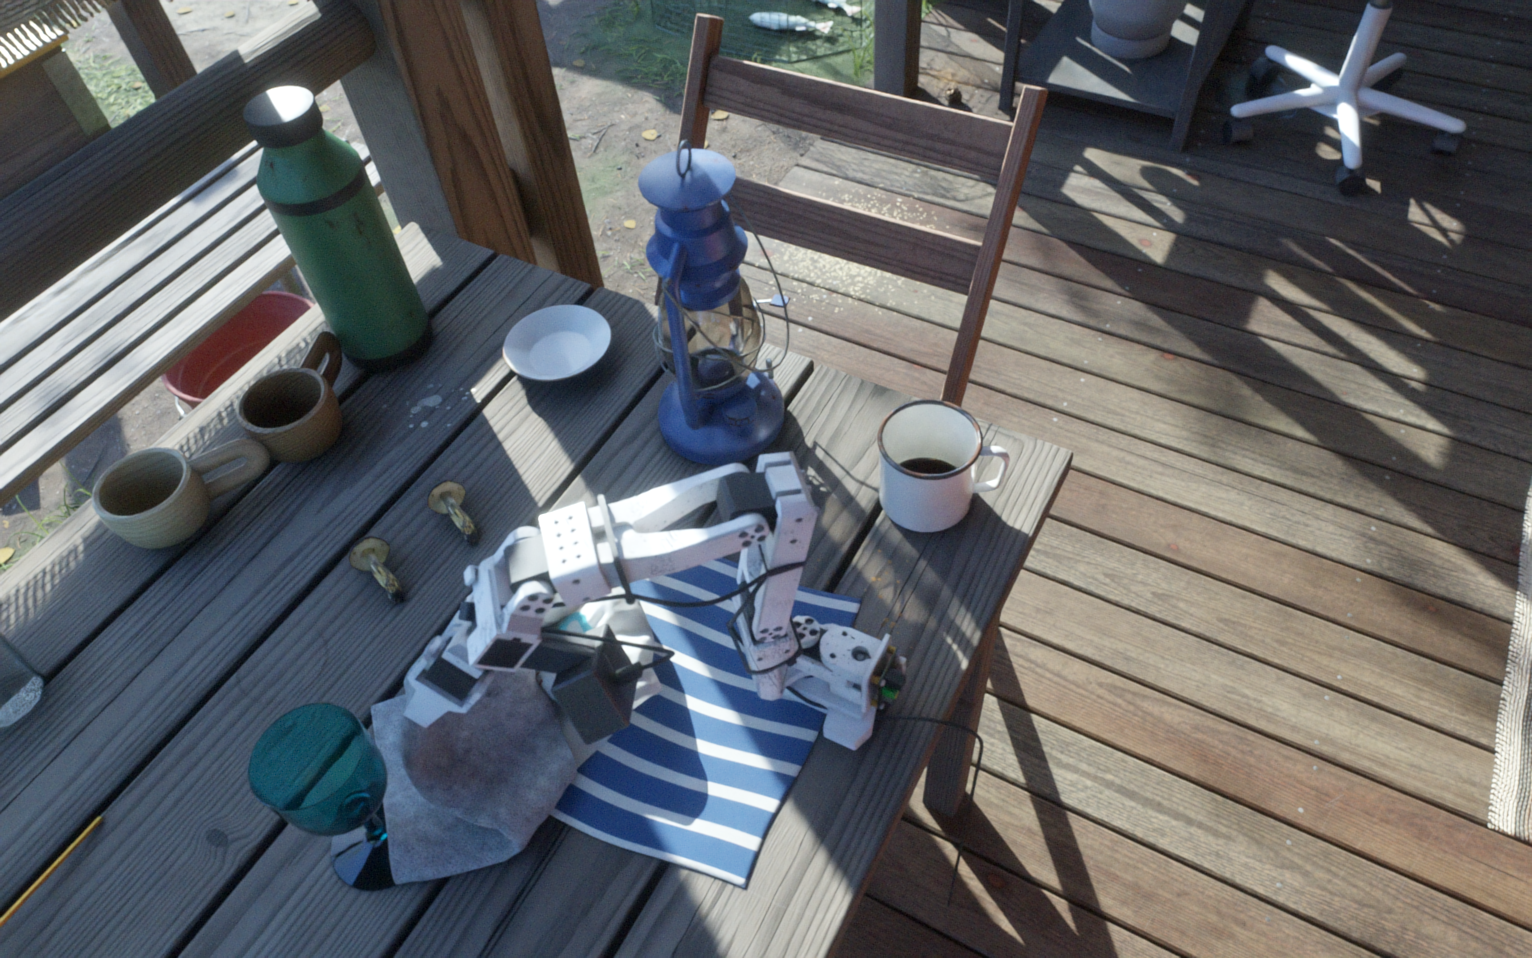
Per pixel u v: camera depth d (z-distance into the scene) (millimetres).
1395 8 2850
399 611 912
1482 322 2104
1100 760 1584
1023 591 1775
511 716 802
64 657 903
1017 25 2478
